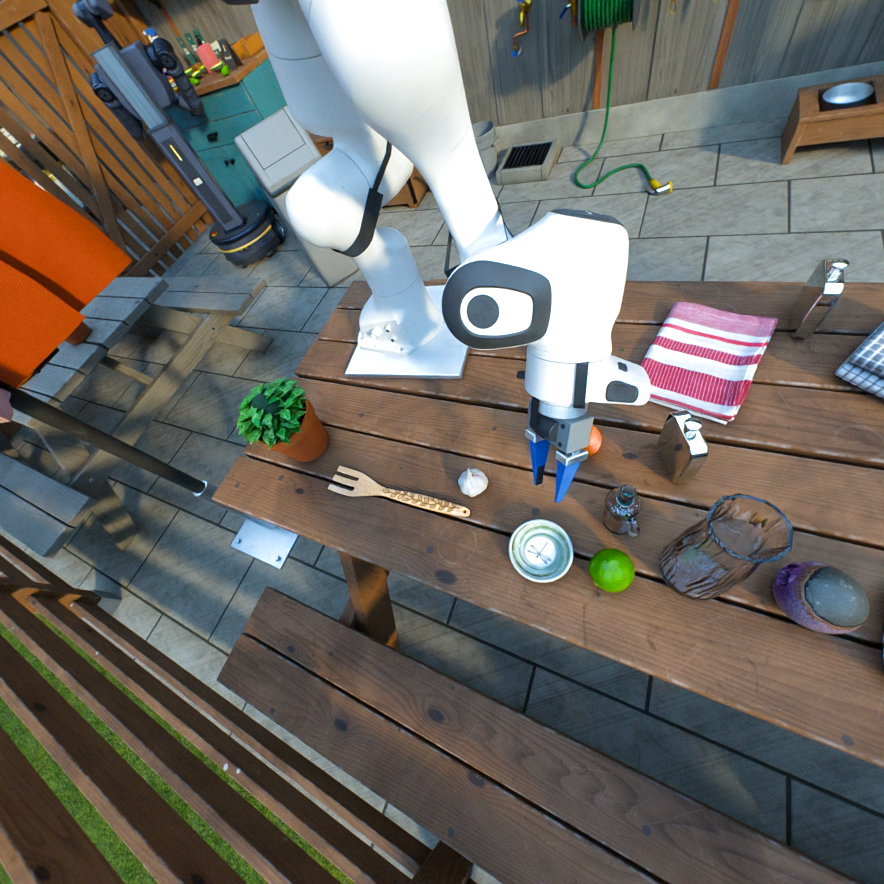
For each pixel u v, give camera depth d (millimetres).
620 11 1745
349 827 1087
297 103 501
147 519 1946
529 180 2470
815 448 558
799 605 431
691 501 571
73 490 1529
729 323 687
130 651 1366
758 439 587
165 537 1848
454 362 832
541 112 2461
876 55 1800
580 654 1134
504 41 2234
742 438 595
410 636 1297
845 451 545
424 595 1352
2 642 1047
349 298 1098
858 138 1731
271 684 920
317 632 951
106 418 2534
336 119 516
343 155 600
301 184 590
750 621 481
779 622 473
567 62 2212
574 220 322
